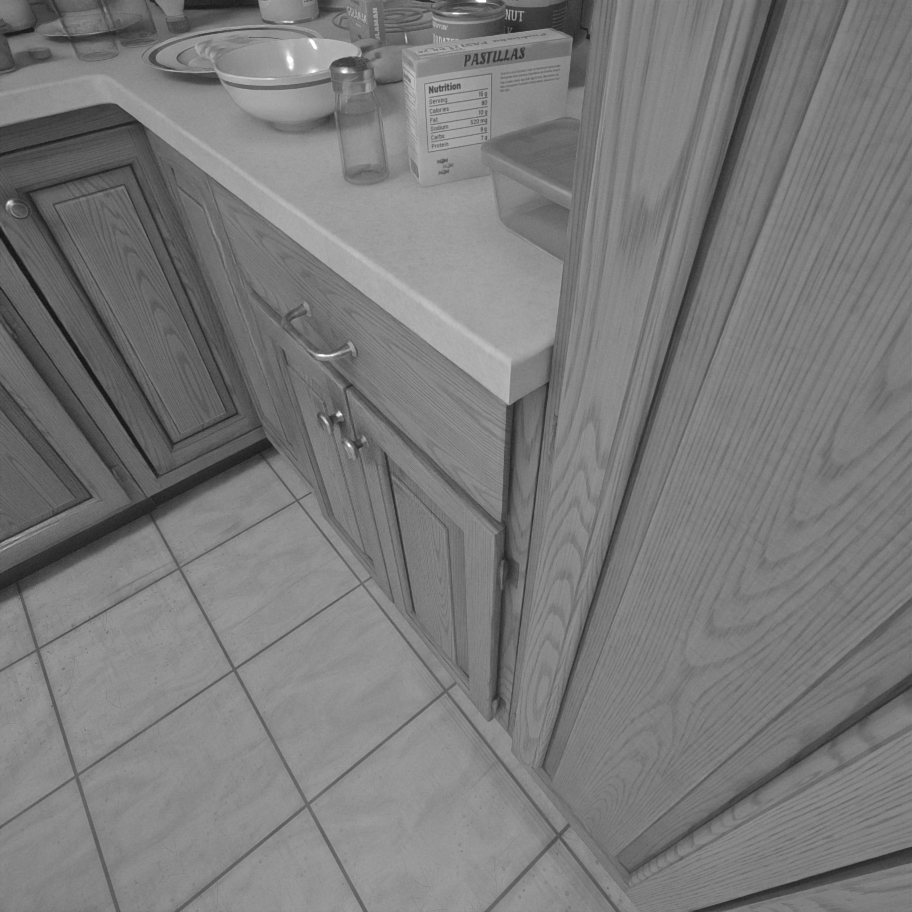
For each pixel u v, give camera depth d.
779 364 0.227
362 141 0.604
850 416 0.215
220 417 1.328
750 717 0.358
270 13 0.974
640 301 0.266
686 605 0.354
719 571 0.315
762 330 0.226
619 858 0.742
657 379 0.293
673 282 0.252
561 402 0.354
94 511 1.228
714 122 0.205
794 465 0.244
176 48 0.829
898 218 0.174
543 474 0.451
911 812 0.287
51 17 1.084
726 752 0.400
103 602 1.269
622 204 0.248
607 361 0.303
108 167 0.918
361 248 0.450
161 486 1.325
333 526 1.187
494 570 0.589
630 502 0.365
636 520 0.363
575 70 0.751
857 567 0.244
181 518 1.418
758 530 0.278
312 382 0.806
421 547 0.753
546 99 0.505
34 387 1.011
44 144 0.852
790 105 0.186
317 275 0.575
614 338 0.291
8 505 1.104
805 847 0.378
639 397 0.303
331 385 0.716
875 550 0.234
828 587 0.261
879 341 0.194
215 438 1.344
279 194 0.522
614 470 0.348
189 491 1.476
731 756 0.402
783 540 0.269
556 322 0.376
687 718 0.420
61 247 0.945
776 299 0.216
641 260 0.254
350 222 0.481
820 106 0.175
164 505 1.448
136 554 1.351
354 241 0.458
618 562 0.406
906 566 0.226
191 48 0.837
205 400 1.270
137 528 1.402
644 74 0.213
